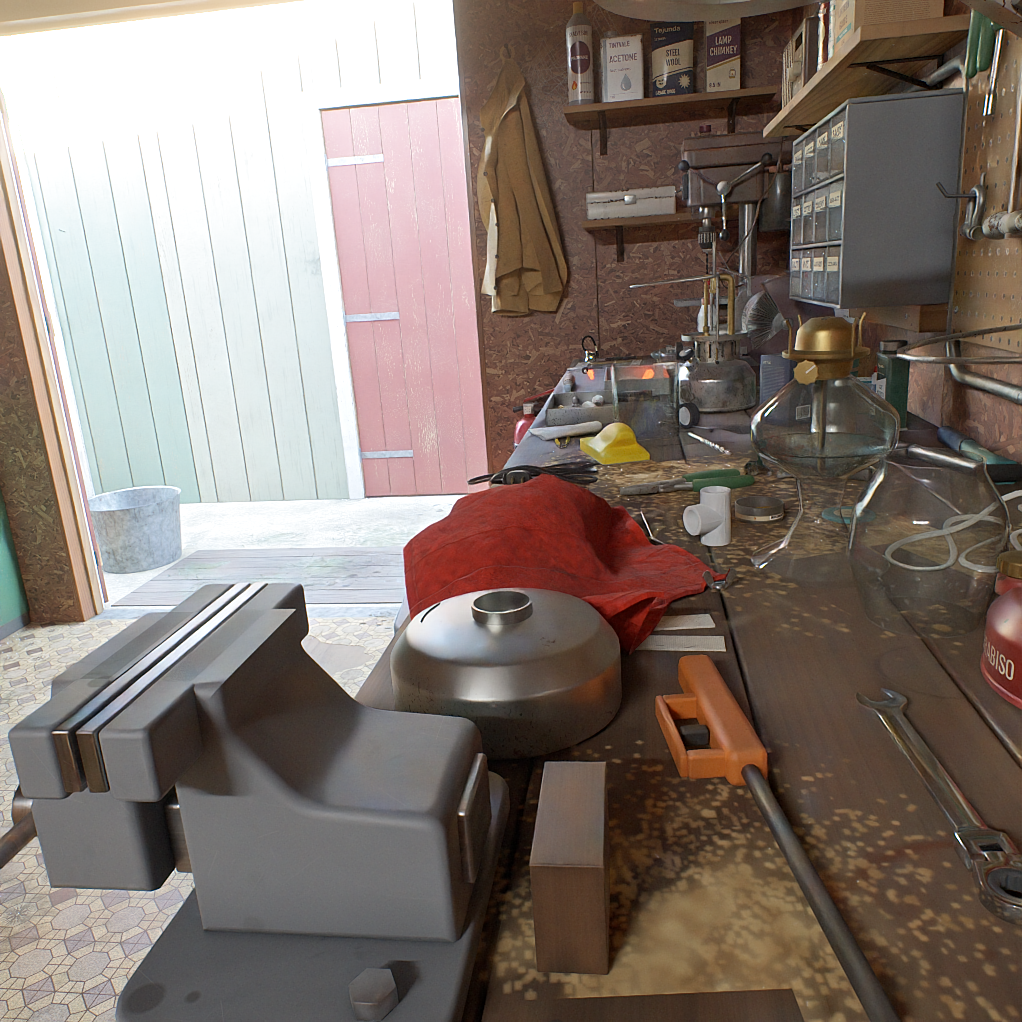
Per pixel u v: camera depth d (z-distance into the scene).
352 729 0.372
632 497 1.008
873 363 1.646
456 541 0.672
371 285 4.483
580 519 0.715
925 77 1.257
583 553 0.691
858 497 0.945
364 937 0.334
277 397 4.722
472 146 2.578
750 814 0.418
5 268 2.883
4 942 1.623
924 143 1.155
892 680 0.539
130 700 0.306
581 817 0.344
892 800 0.421
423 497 4.750
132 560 3.751
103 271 4.658
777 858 0.385
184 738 0.305
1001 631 0.503
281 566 3.707
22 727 0.291
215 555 3.932
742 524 0.877
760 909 0.356
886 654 0.574
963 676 0.538
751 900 0.361
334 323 4.547
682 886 0.372
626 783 0.450
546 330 2.699
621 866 0.388
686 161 2.094
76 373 4.846
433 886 0.321
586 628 0.506
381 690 0.571
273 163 4.386
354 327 4.557
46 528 3.145
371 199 4.361
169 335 4.708
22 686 2.716
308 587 3.422
